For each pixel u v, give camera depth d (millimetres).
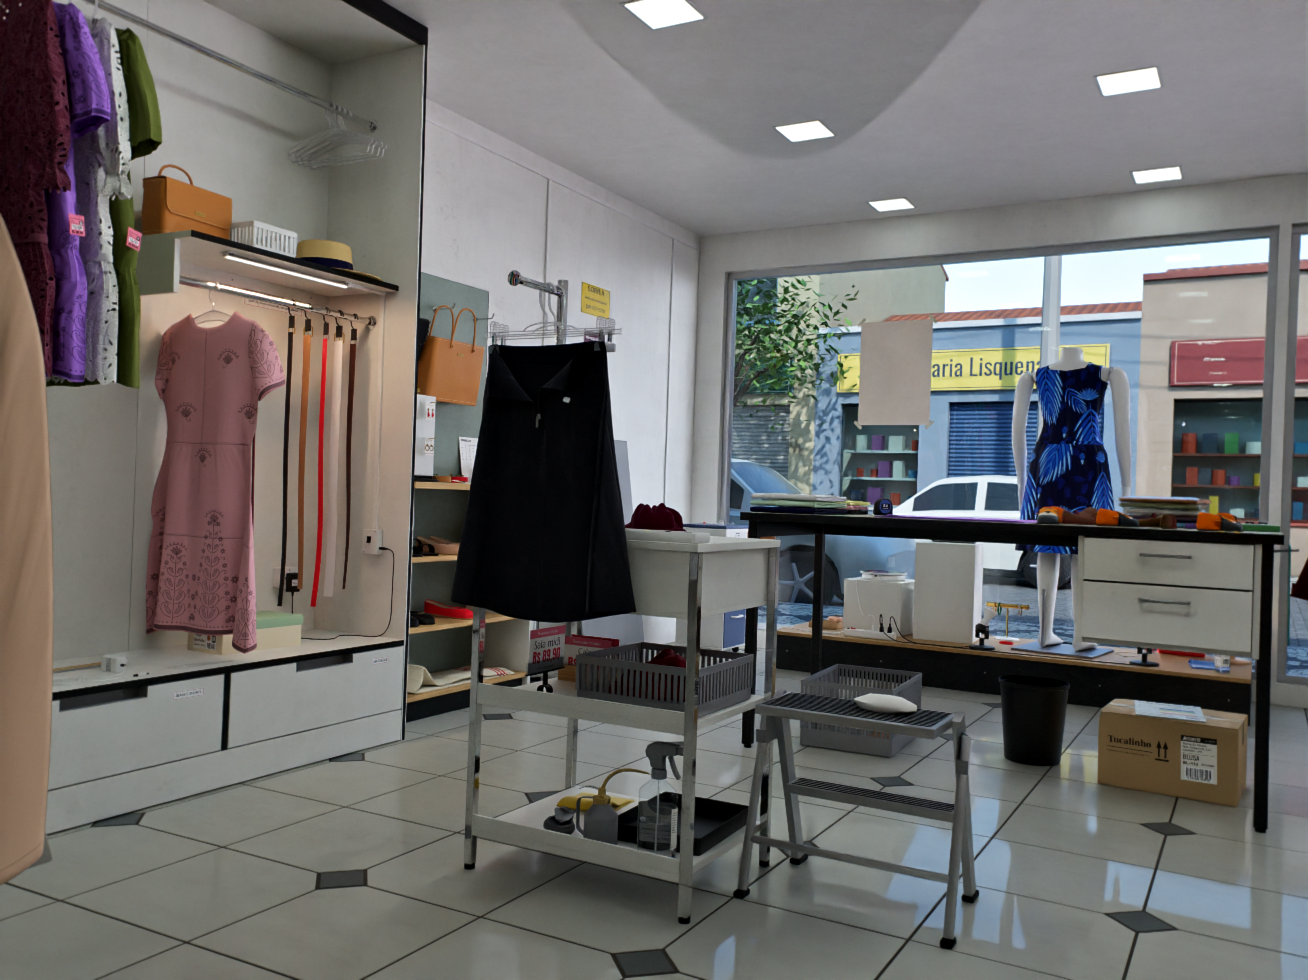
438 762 3517
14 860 1134
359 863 2566
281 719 3335
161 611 3318
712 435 6661
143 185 3238
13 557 1138
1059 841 2924
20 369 1152
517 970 2025
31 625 1156
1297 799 3470
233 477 3268
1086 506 5121
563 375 2292
